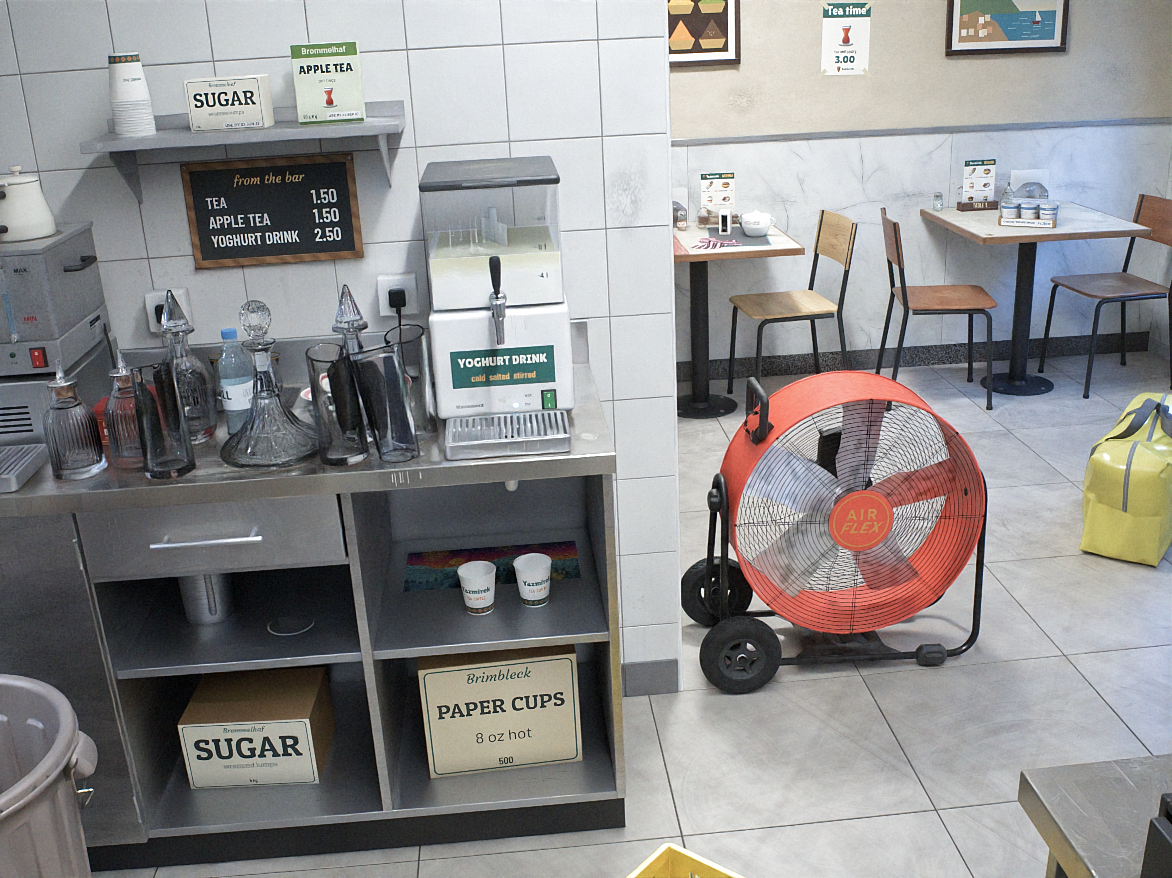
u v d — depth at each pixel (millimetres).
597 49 2446
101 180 2446
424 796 2435
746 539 3838
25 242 2190
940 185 5249
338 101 2310
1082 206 5174
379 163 2486
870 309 5423
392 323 2609
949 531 3124
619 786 2422
